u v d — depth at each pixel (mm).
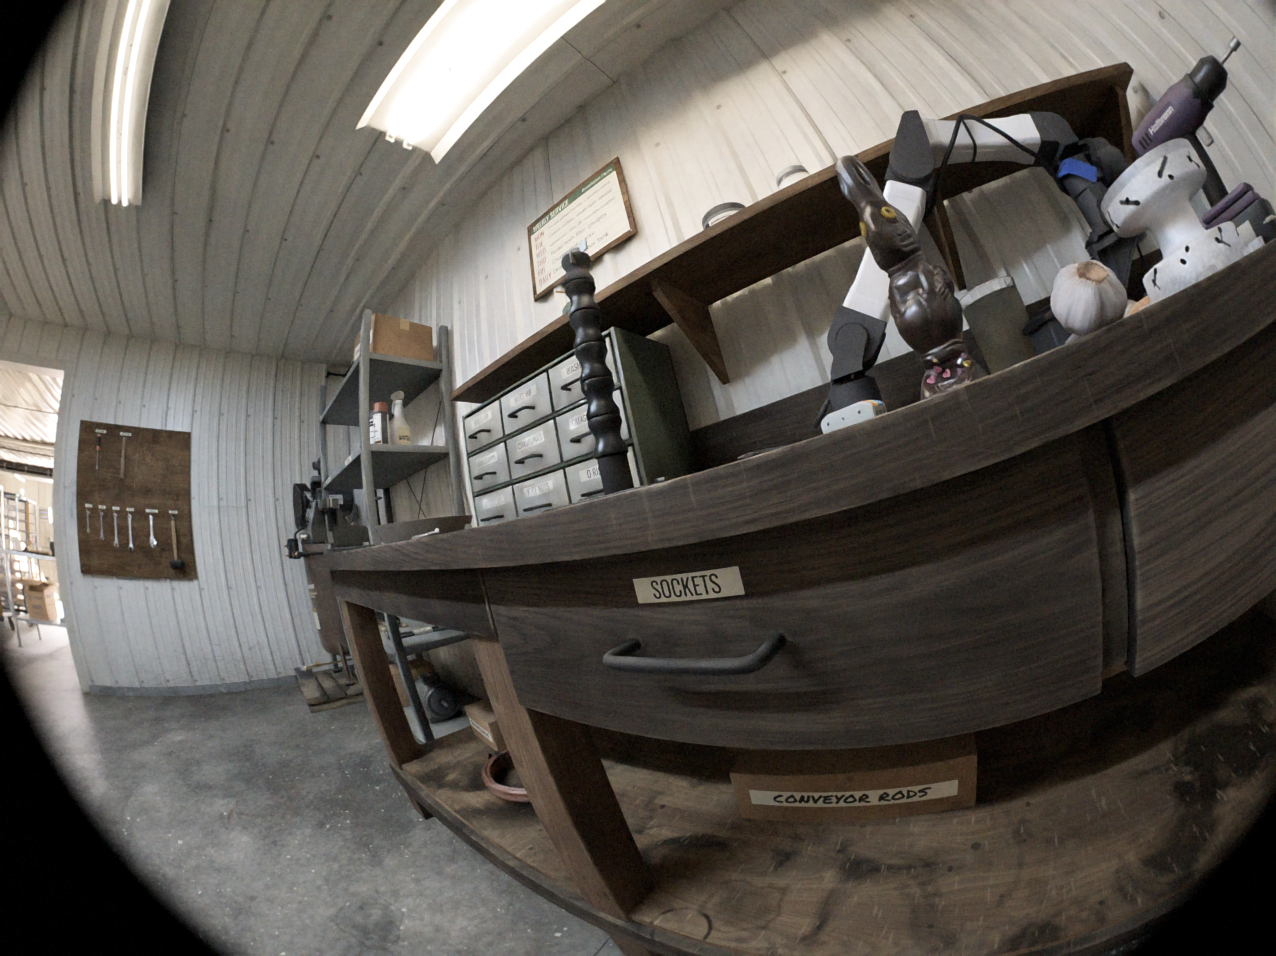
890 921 165
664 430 875
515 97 1278
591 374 543
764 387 927
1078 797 192
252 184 1011
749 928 223
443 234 1884
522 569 369
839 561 221
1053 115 330
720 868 368
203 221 975
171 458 1319
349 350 2584
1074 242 559
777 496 207
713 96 1081
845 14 852
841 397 468
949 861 228
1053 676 136
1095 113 404
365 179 1349
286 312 1884
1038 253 611
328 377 2629
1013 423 148
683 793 610
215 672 1081
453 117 1007
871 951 124
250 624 1481
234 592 1474
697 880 346
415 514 1827
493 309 1542
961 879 183
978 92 649
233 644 1304
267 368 2167
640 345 911
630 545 253
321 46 709
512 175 1621
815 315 876
